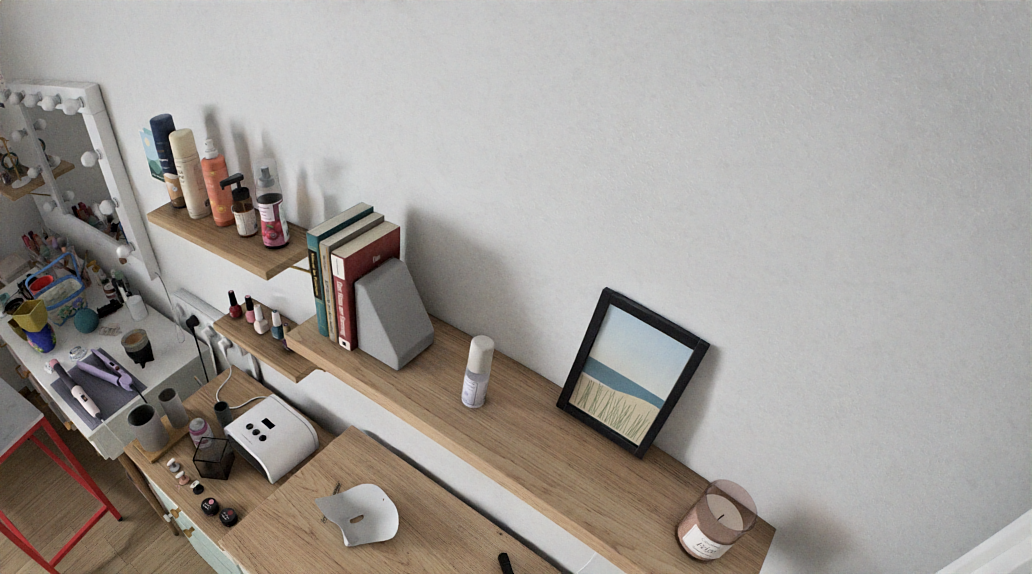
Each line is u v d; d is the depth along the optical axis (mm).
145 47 829
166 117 848
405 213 754
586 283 626
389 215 778
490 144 575
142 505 2223
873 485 485
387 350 778
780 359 496
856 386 441
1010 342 281
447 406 761
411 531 1152
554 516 676
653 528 646
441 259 773
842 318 412
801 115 320
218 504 1319
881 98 258
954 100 212
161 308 1780
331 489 1215
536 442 723
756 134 362
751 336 507
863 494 502
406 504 1189
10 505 2243
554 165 540
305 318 1166
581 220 568
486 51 483
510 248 672
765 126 351
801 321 450
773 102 330
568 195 556
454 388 780
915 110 243
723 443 627
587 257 599
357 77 618
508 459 709
